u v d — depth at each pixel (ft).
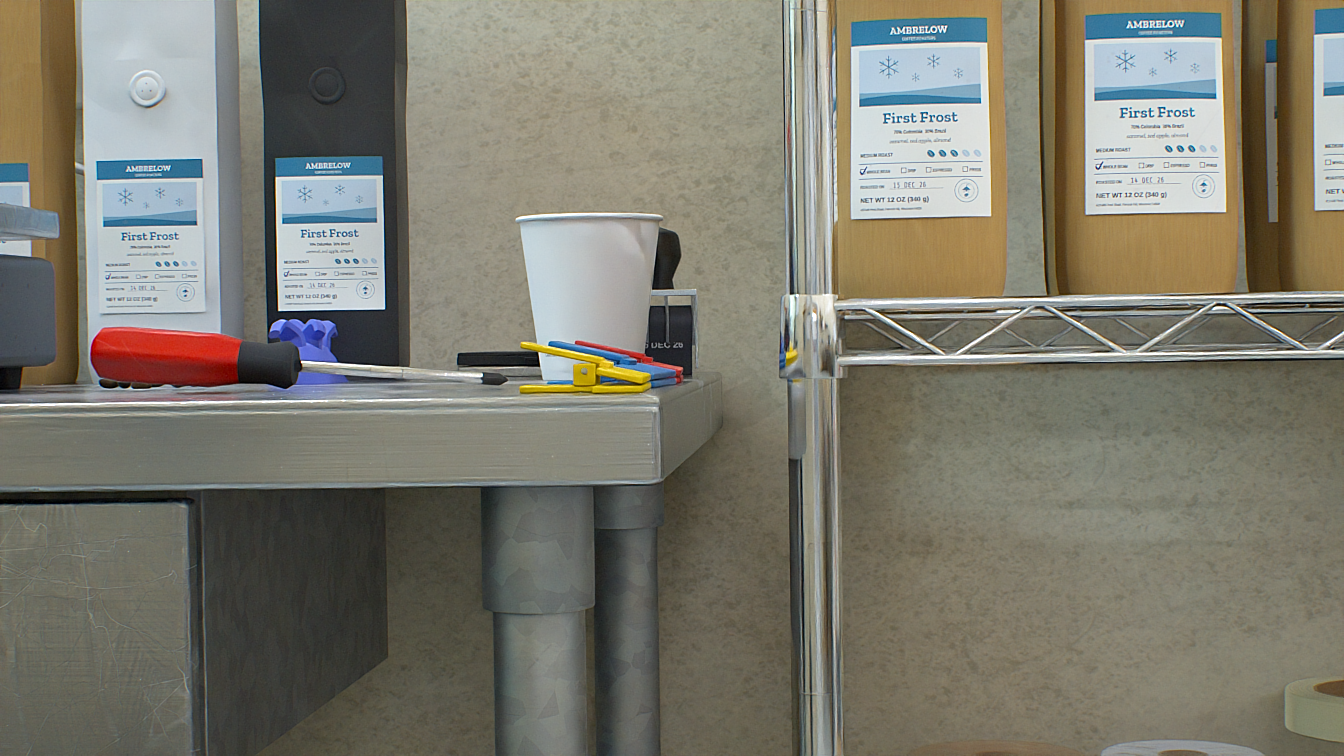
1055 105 3.508
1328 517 4.645
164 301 4.390
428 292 4.770
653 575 4.507
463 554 4.777
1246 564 4.659
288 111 4.382
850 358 3.242
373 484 3.011
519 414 2.992
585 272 3.977
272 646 3.579
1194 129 3.345
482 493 3.171
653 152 4.728
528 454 2.993
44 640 3.087
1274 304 3.201
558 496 3.118
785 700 4.735
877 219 3.385
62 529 3.081
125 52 4.386
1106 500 4.677
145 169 4.384
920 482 4.704
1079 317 3.576
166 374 3.511
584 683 3.184
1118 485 4.674
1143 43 3.347
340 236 4.378
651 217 4.019
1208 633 4.668
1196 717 4.674
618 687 4.480
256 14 4.782
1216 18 3.359
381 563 4.452
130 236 4.389
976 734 4.708
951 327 4.658
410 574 4.787
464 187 4.759
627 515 4.456
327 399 3.018
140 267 4.392
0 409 3.043
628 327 4.020
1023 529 4.691
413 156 4.765
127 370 3.512
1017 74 4.670
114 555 3.077
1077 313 3.571
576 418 2.987
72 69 4.585
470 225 4.760
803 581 3.255
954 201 3.363
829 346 3.235
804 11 3.232
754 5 4.706
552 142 4.743
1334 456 4.641
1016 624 4.696
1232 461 4.656
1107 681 4.686
